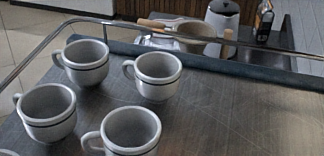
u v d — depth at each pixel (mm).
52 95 384
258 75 484
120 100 439
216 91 461
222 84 474
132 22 3390
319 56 448
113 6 3245
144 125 361
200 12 3087
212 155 373
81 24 3309
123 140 368
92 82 429
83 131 394
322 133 407
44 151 368
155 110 426
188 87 465
